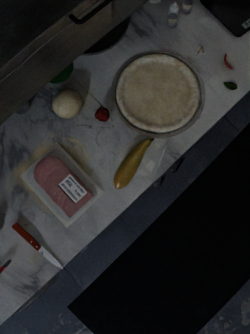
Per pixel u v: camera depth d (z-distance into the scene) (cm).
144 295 214.9
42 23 103.8
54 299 214.4
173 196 225.6
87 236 134.4
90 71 145.3
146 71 144.6
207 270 217.8
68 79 144.7
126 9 127.4
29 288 130.9
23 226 134.8
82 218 135.5
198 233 221.4
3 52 102.1
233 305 214.5
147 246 220.0
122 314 213.0
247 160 229.5
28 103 139.9
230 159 229.4
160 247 220.0
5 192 136.9
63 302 214.1
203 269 217.7
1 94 110.9
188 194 225.4
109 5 116.9
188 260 218.8
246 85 145.0
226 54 146.5
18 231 132.7
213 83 144.9
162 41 147.9
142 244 220.1
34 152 139.6
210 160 229.6
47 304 213.8
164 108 142.1
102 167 138.8
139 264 218.2
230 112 235.0
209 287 215.9
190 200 224.8
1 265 132.2
